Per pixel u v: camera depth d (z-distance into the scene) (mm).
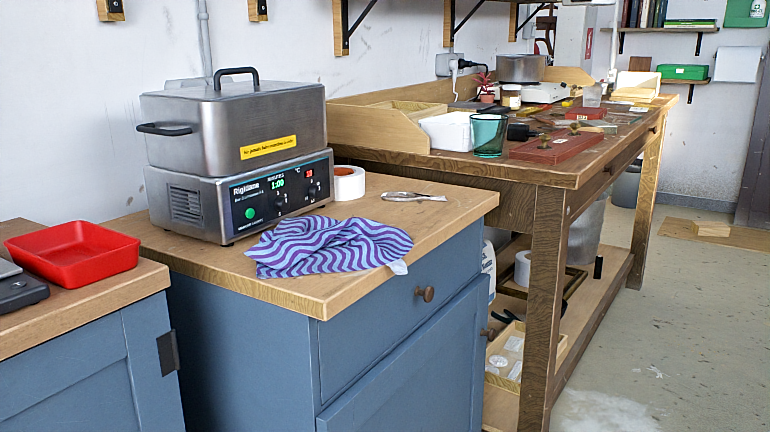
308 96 1006
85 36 986
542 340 1339
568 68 2638
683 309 2487
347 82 1636
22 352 603
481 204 1140
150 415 758
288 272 821
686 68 3433
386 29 1758
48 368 629
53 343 629
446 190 1229
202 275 866
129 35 1053
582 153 1339
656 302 2550
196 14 1168
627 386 1963
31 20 910
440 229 999
